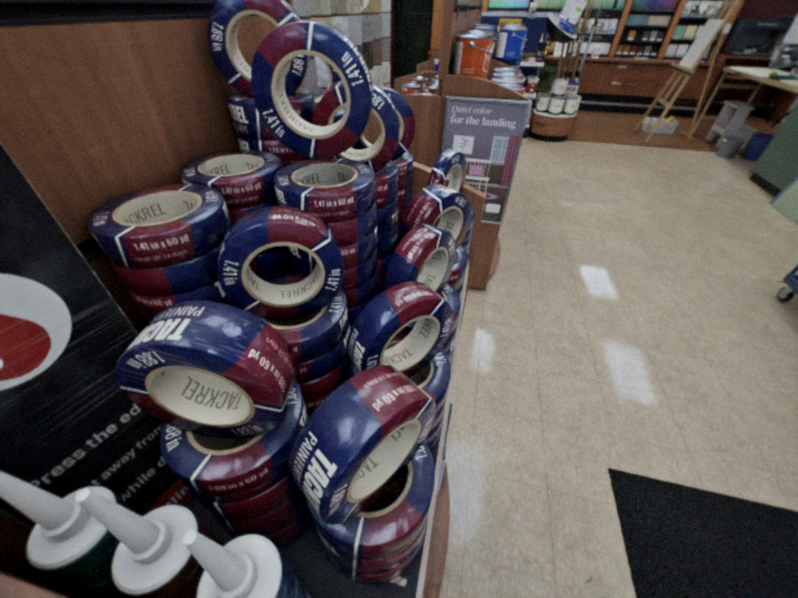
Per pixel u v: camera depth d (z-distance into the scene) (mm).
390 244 620
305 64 489
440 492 1286
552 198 3475
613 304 2250
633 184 3776
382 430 251
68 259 280
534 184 3741
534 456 1485
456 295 547
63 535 229
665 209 3319
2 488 195
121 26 371
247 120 497
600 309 2211
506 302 2251
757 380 1804
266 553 229
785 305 2264
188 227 341
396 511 313
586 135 5185
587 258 2656
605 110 6338
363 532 301
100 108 364
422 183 796
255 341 267
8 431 274
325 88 3889
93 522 241
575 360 1890
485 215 1991
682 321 2136
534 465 1456
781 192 3370
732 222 3134
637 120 5912
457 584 1154
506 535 1262
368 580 371
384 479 316
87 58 345
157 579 218
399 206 695
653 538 1256
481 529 1276
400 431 330
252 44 571
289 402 342
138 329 451
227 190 428
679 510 1327
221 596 203
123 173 398
